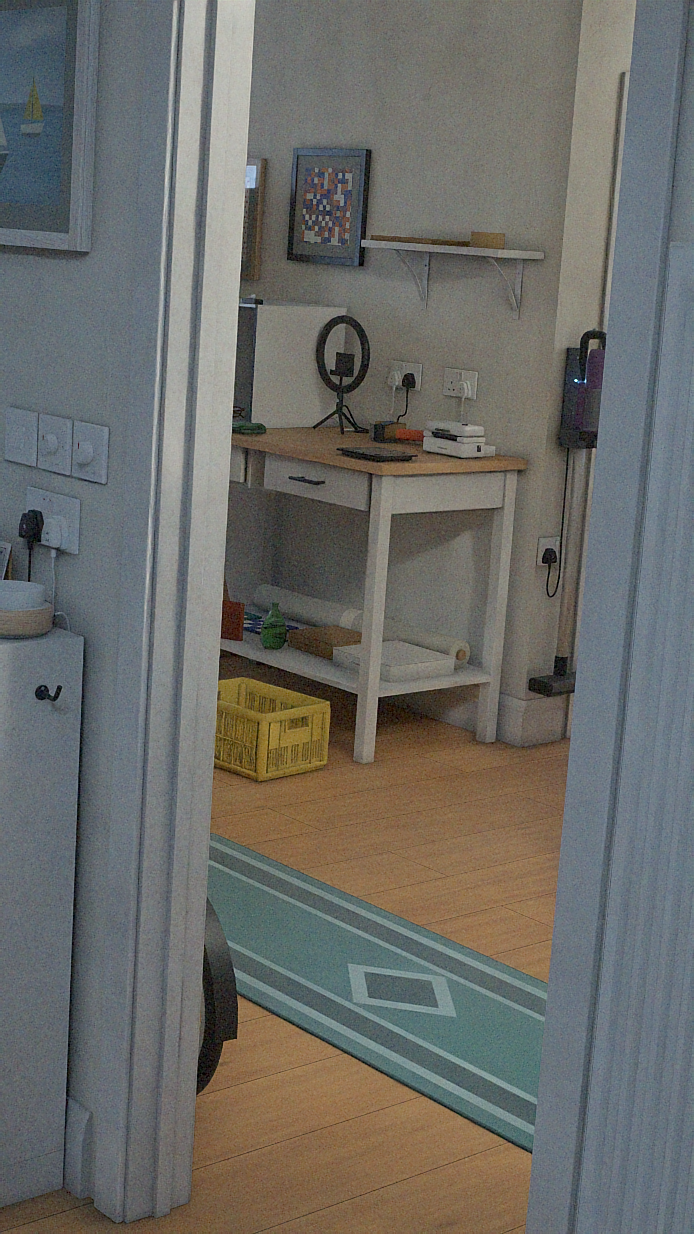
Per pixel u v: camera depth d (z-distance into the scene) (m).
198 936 3.053
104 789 3.019
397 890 4.716
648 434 2.134
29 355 3.088
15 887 2.993
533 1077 3.694
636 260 2.115
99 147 2.897
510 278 6.028
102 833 3.033
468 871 4.893
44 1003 3.071
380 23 6.384
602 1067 2.080
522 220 5.971
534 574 6.048
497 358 6.097
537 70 5.876
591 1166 2.103
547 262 5.906
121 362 2.896
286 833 5.102
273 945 4.285
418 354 6.368
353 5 6.477
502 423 6.102
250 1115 3.472
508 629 6.152
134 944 2.982
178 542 2.883
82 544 3.013
